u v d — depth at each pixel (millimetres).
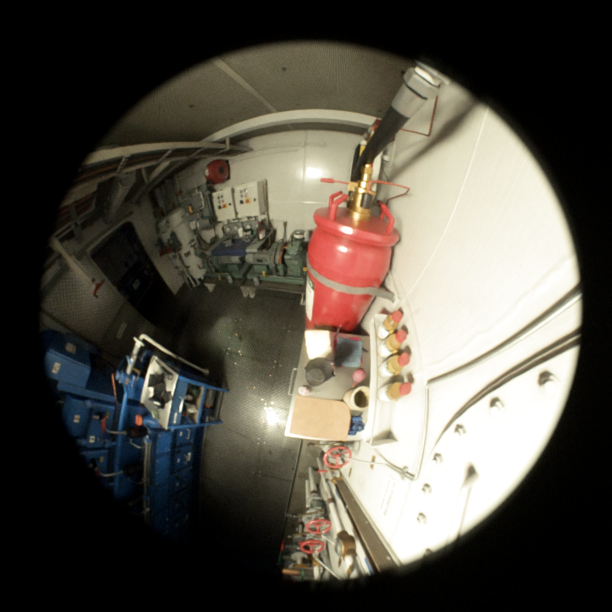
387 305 645
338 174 958
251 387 1319
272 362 1519
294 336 1730
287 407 1226
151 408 327
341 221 406
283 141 634
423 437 158
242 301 2013
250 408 1170
